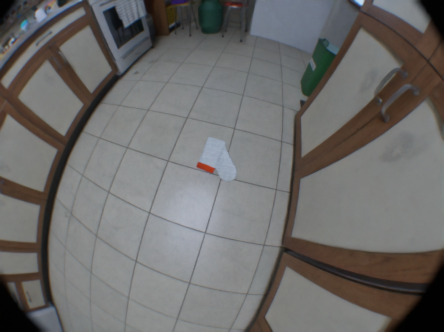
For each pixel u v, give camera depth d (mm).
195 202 672
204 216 646
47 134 485
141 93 966
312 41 1207
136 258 533
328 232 295
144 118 867
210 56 1170
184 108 899
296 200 552
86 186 666
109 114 889
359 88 269
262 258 558
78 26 383
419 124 73
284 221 633
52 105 477
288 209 658
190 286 490
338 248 223
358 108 280
